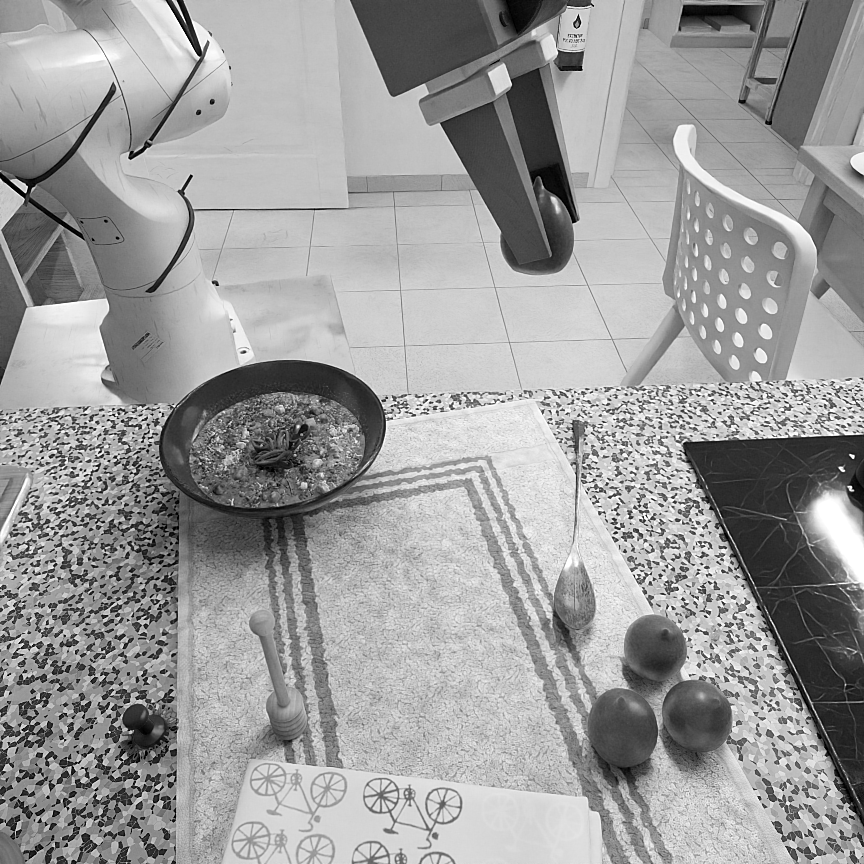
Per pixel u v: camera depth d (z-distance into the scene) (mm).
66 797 383
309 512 531
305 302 1015
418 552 505
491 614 468
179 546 506
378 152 2966
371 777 372
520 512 534
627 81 2878
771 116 3731
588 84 2843
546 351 2217
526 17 284
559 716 416
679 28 4853
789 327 1104
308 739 405
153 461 575
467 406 631
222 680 431
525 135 357
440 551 505
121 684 432
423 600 475
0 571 493
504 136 306
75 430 601
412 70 295
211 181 2835
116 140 655
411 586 483
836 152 1519
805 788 391
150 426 606
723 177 3240
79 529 522
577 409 630
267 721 412
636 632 420
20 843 366
